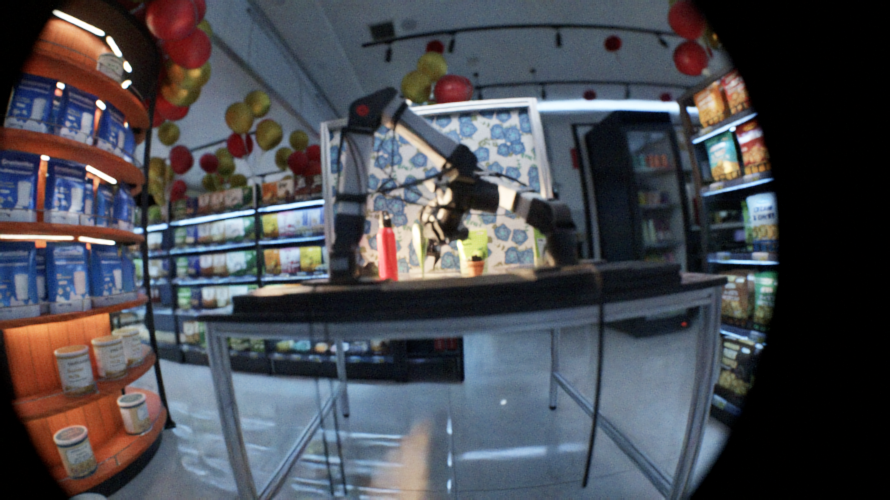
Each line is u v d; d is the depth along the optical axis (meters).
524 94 4.899
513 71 4.166
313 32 2.948
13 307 0.545
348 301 0.536
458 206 0.621
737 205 0.835
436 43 3.202
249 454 1.089
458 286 0.495
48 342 0.708
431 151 0.619
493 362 1.993
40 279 0.678
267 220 2.094
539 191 1.326
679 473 0.403
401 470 0.985
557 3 2.604
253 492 0.584
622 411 1.066
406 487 0.886
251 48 2.431
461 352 1.748
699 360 0.416
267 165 5.083
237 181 3.052
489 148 1.373
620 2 2.353
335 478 0.954
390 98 0.590
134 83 1.282
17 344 0.603
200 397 1.628
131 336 1.050
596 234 2.492
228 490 0.847
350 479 0.947
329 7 2.775
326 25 2.857
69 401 0.642
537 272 0.492
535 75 4.238
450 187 0.612
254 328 0.561
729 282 0.762
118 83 0.887
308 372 2.001
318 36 3.028
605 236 2.320
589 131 2.359
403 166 1.447
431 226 0.698
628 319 1.983
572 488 0.723
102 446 0.809
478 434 1.165
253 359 2.097
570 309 0.457
